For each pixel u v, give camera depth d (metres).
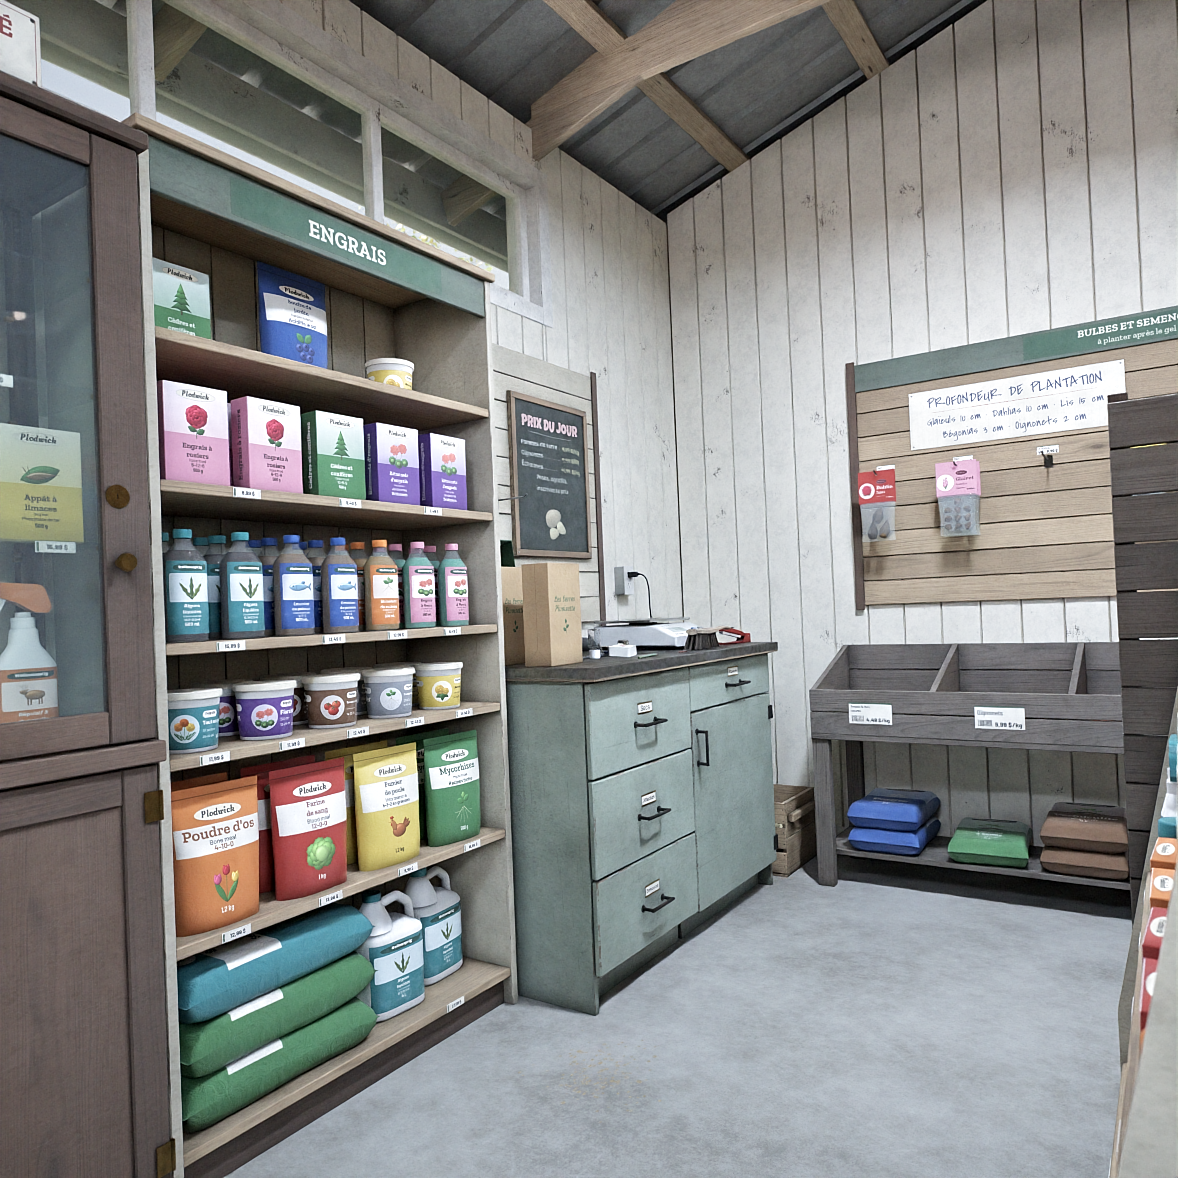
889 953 2.595
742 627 3.864
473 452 2.410
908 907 2.969
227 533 2.093
